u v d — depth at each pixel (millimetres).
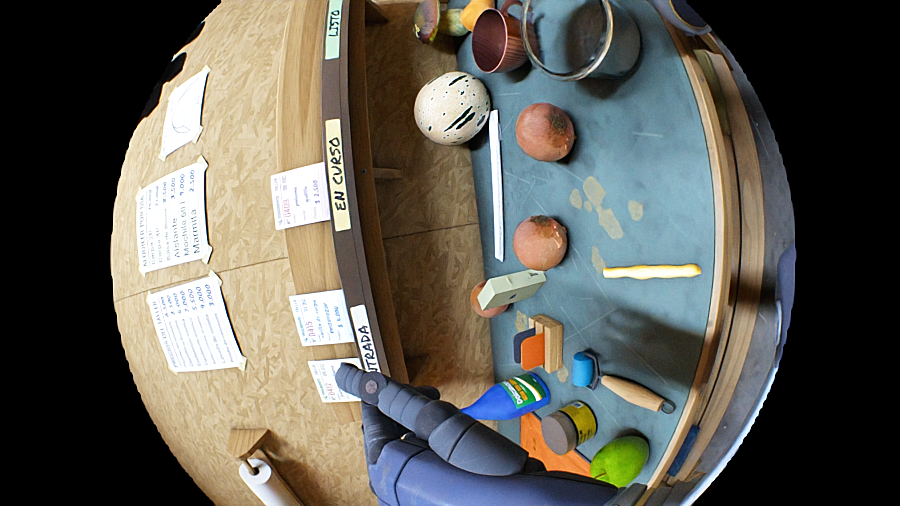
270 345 579
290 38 379
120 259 350
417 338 691
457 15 490
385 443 116
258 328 566
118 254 340
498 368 734
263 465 514
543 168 444
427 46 606
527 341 463
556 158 355
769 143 381
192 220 475
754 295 519
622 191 310
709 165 188
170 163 426
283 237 568
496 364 742
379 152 612
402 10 567
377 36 564
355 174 466
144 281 420
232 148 496
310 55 402
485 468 94
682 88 186
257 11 423
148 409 363
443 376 725
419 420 119
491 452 99
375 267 496
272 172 541
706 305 215
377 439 119
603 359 379
